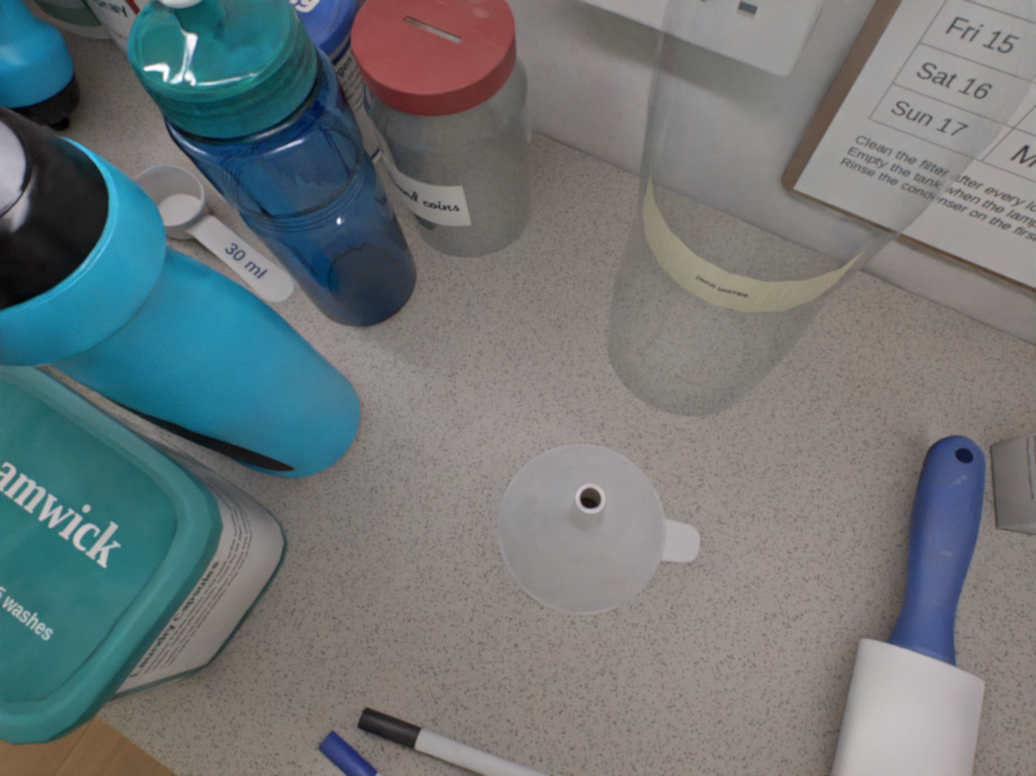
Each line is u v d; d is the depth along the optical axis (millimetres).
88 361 193
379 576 327
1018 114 250
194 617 264
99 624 228
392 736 291
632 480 320
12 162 150
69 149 164
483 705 305
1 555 238
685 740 298
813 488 338
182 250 399
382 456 350
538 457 340
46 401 259
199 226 378
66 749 1083
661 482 341
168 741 303
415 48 277
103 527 240
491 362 368
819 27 269
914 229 327
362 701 307
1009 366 360
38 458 251
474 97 277
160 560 236
